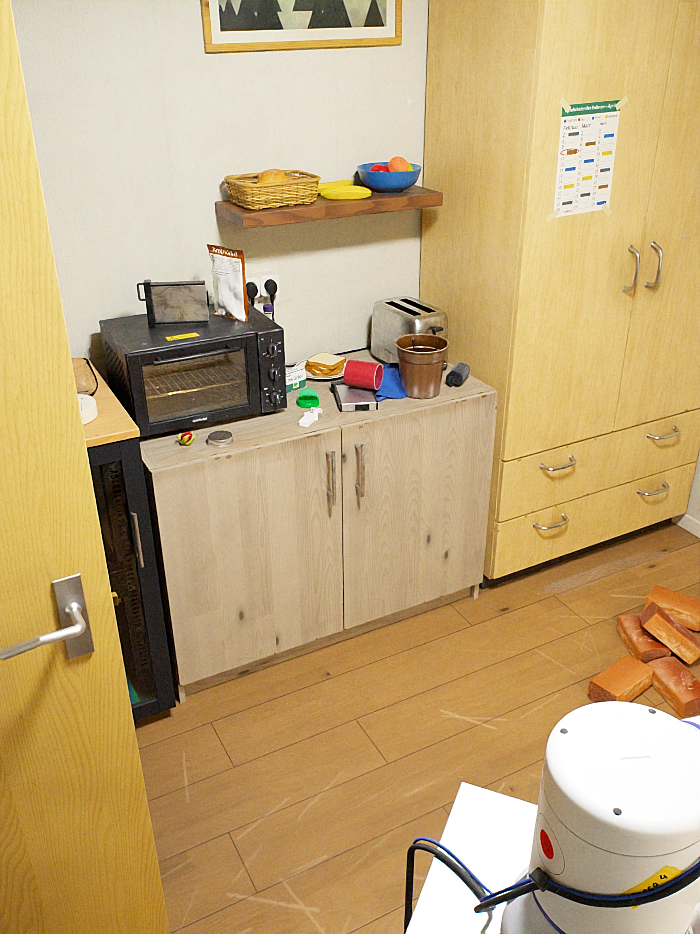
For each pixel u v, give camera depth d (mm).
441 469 2612
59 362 1127
